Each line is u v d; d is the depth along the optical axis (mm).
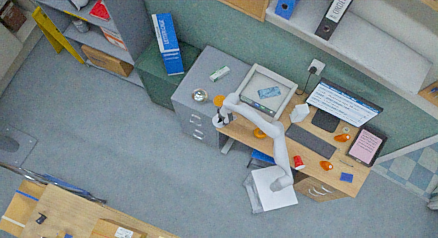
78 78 2317
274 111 1668
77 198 1627
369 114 1618
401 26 1051
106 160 2422
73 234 1643
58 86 2300
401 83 1146
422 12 944
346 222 2772
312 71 1550
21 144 2295
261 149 1874
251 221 2645
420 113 1549
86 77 2325
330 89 1526
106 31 1731
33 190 1992
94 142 2393
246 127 1847
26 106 2279
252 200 2479
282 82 1655
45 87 2285
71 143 2366
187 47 1845
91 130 2379
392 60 1131
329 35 1050
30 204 1998
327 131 1919
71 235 1635
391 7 984
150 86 2074
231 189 2593
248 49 1659
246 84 1657
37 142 2324
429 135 1712
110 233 1531
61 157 2366
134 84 2388
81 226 1645
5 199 2331
